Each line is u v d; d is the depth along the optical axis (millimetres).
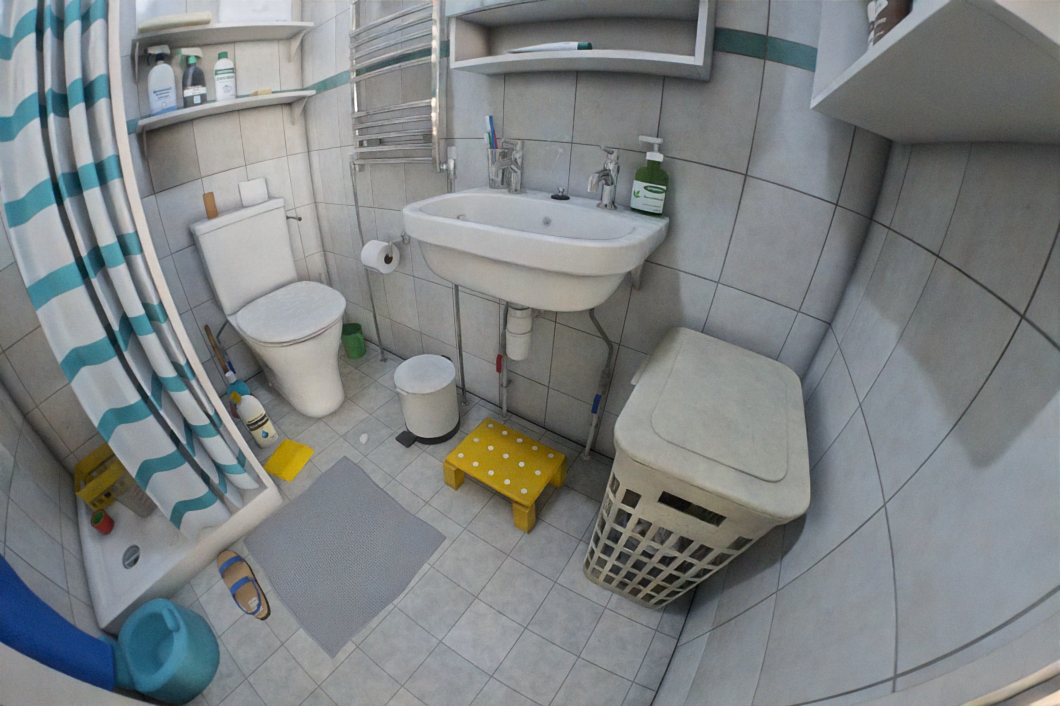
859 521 291
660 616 748
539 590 820
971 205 176
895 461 265
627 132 669
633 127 656
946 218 228
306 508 947
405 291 1359
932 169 250
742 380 618
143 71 516
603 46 578
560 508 1035
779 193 562
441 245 592
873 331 408
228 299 1081
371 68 895
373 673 596
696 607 713
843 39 292
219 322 1211
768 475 433
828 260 562
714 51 479
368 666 608
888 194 394
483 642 697
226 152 963
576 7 495
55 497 478
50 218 222
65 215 274
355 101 917
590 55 504
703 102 551
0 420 309
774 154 529
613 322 938
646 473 489
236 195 1083
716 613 577
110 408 437
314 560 814
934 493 182
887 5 150
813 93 381
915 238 305
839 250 538
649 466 482
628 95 621
